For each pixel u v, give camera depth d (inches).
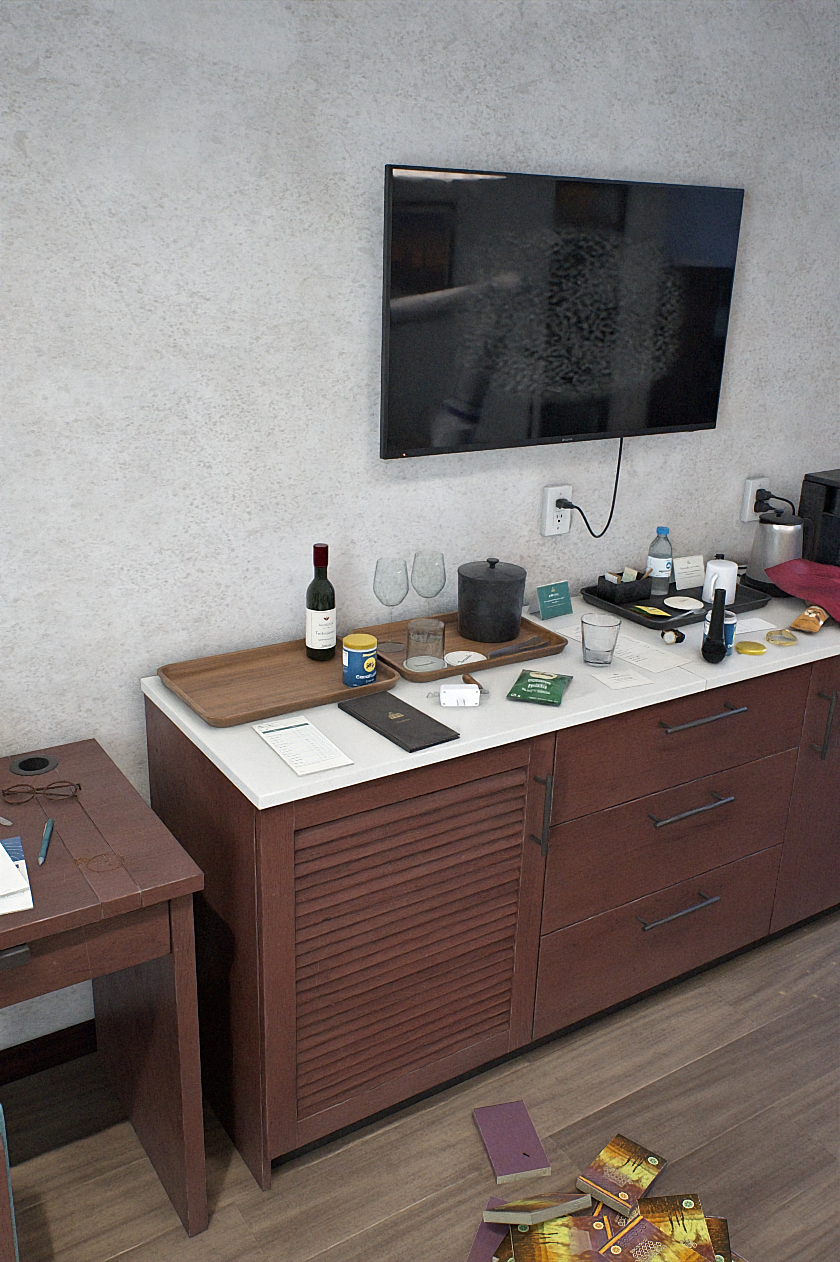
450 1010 85.11
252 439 85.19
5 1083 90.03
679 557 115.88
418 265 85.15
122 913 66.16
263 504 87.40
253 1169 81.91
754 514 119.18
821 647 96.86
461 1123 87.84
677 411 105.12
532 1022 91.29
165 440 81.40
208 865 79.35
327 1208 79.83
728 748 94.21
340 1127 82.19
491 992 87.16
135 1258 75.47
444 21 83.38
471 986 85.85
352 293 86.06
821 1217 80.55
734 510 118.38
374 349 88.62
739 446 115.74
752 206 106.39
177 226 77.16
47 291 73.79
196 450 82.96
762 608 106.53
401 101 83.45
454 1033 86.55
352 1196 80.89
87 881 66.08
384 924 78.47
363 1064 81.84
